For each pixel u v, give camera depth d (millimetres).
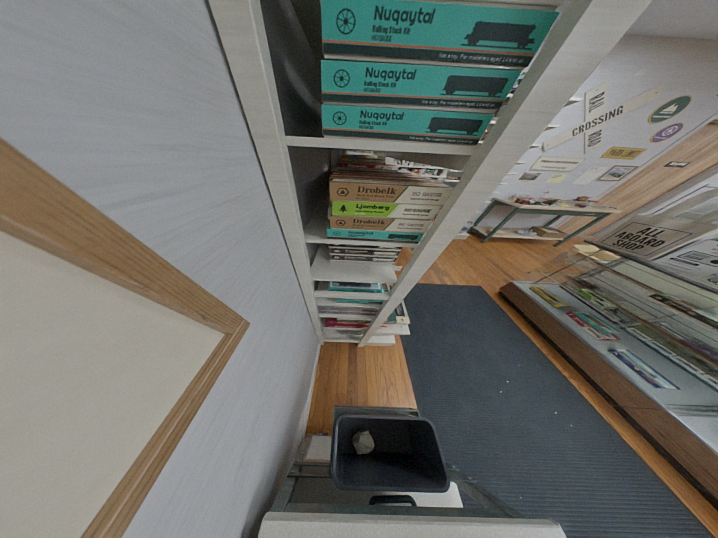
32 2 59
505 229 2860
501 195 2491
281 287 332
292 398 520
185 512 149
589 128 1814
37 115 62
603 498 688
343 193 261
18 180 52
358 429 518
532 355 1178
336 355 1122
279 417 403
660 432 784
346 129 197
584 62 136
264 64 144
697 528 640
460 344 1222
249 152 190
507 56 150
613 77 1530
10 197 51
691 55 1419
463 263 2161
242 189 184
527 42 144
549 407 934
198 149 127
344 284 601
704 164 2161
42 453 67
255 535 322
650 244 864
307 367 756
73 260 68
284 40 246
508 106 171
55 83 65
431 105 178
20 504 63
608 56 1436
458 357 1143
